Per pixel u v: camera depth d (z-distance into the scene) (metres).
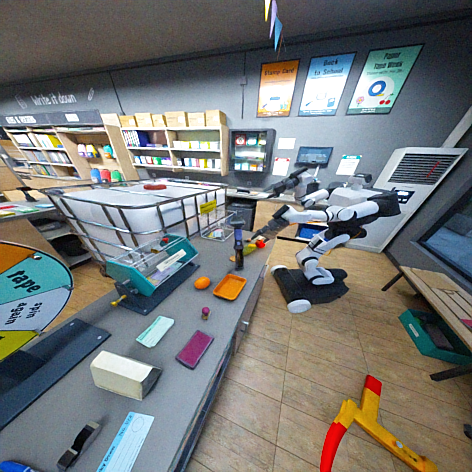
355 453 0.745
